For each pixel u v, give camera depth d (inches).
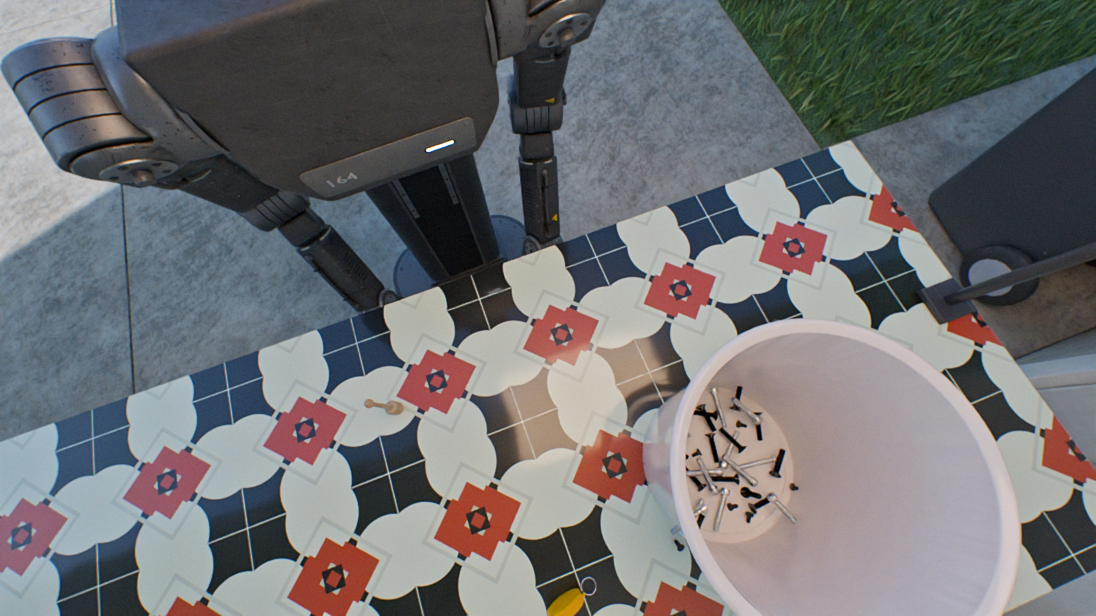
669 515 19.25
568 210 61.21
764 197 28.10
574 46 70.72
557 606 20.38
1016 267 49.08
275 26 11.68
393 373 25.26
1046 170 45.21
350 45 12.92
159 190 64.55
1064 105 42.35
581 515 22.58
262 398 25.06
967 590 12.84
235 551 22.58
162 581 22.25
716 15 71.83
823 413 19.78
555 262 27.14
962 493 14.17
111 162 13.41
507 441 23.86
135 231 62.46
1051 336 53.44
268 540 22.69
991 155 49.75
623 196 61.63
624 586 21.51
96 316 58.48
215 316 57.91
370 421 24.44
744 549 20.84
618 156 63.77
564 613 19.56
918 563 14.62
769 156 62.92
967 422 13.82
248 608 21.75
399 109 15.72
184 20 11.35
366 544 22.48
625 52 69.97
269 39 11.92
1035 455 22.77
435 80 15.18
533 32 15.36
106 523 23.22
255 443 24.27
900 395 15.59
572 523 22.47
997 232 51.46
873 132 63.63
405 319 26.28
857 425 18.19
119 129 12.96
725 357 14.64
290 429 24.45
